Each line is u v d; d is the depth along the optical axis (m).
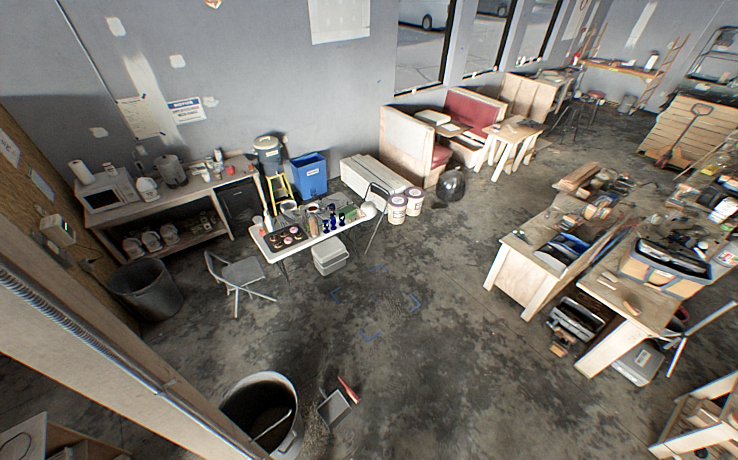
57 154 3.006
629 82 7.999
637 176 5.519
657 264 2.321
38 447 1.589
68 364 0.457
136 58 2.953
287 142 4.439
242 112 3.826
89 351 0.466
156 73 3.107
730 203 2.958
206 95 3.484
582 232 3.183
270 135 4.222
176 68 3.181
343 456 2.386
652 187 5.257
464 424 2.558
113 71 2.908
